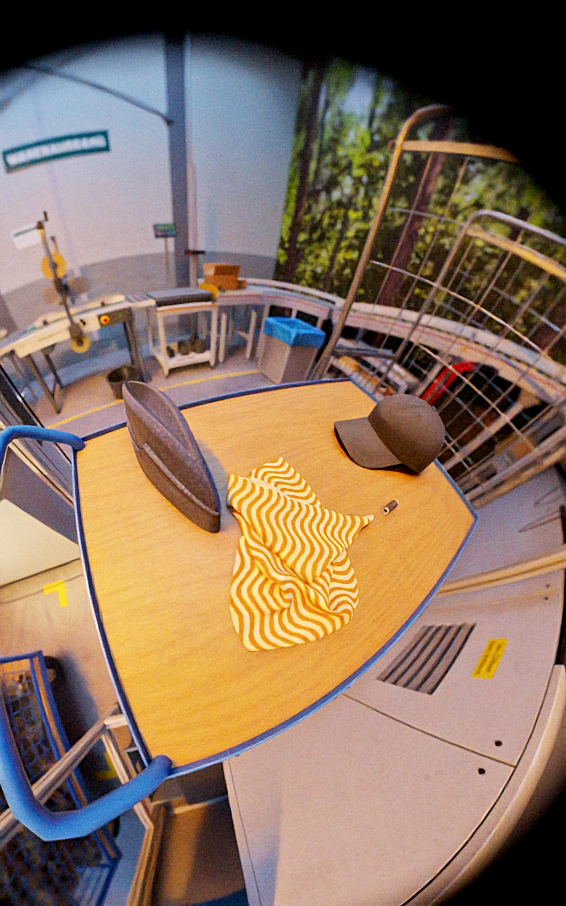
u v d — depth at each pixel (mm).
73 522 966
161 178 893
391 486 325
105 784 533
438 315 842
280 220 1474
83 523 299
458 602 391
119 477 339
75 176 644
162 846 275
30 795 60
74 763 337
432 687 237
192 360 2007
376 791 117
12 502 531
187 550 278
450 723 134
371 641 203
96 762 597
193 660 211
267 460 352
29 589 1047
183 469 226
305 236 1416
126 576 261
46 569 1015
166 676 201
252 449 365
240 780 274
